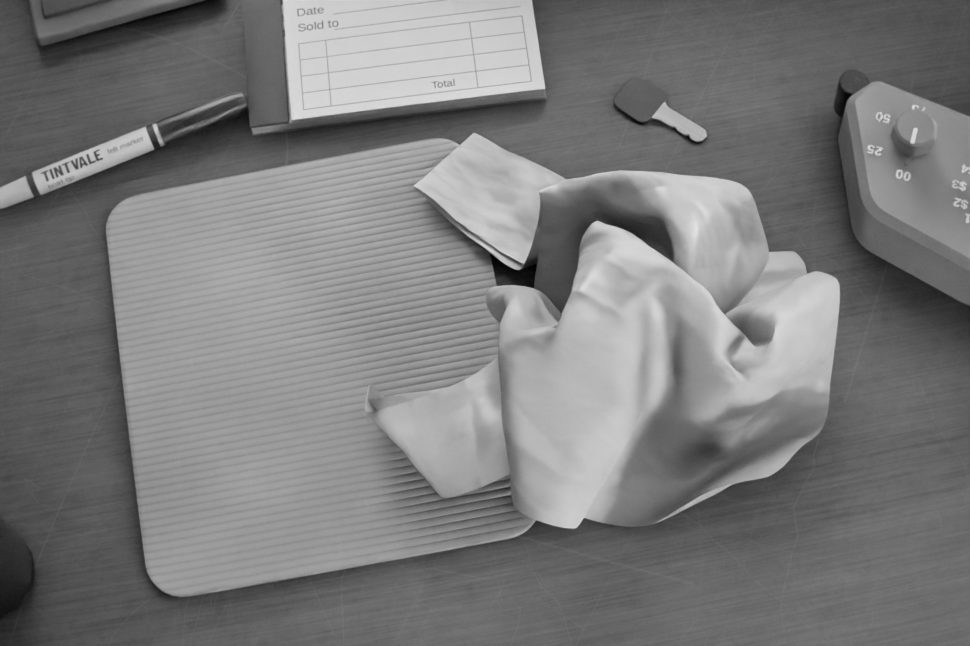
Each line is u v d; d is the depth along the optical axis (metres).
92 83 0.953
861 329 0.878
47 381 0.889
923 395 0.863
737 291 0.856
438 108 0.932
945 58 0.934
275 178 0.921
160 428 0.872
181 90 0.949
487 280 0.893
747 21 0.948
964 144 0.867
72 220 0.923
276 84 0.935
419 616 0.835
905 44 0.938
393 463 0.860
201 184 0.922
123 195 0.926
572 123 0.929
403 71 0.933
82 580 0.849
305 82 0.934
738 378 0.801
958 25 0.941
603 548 0.843
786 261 0.891
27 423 0.881
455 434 0.849
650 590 0.834
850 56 0.937
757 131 0.922
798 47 0.940
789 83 0.932
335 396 0.874
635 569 0.838
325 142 0.932
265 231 0.910
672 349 0.816
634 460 0.848
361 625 0.835
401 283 0.895
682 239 0.832
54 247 0.917
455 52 0.936
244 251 0.906
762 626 0.825
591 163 0.920
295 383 0.878
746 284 0.857
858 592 0.828
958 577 0.828
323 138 0.933
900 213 0.855
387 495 0.854
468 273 0.895
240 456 0.865
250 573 0.842
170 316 0.894
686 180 0.848
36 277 0.911
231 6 0.967
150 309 0.896
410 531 0.846
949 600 0.824
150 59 0.957
